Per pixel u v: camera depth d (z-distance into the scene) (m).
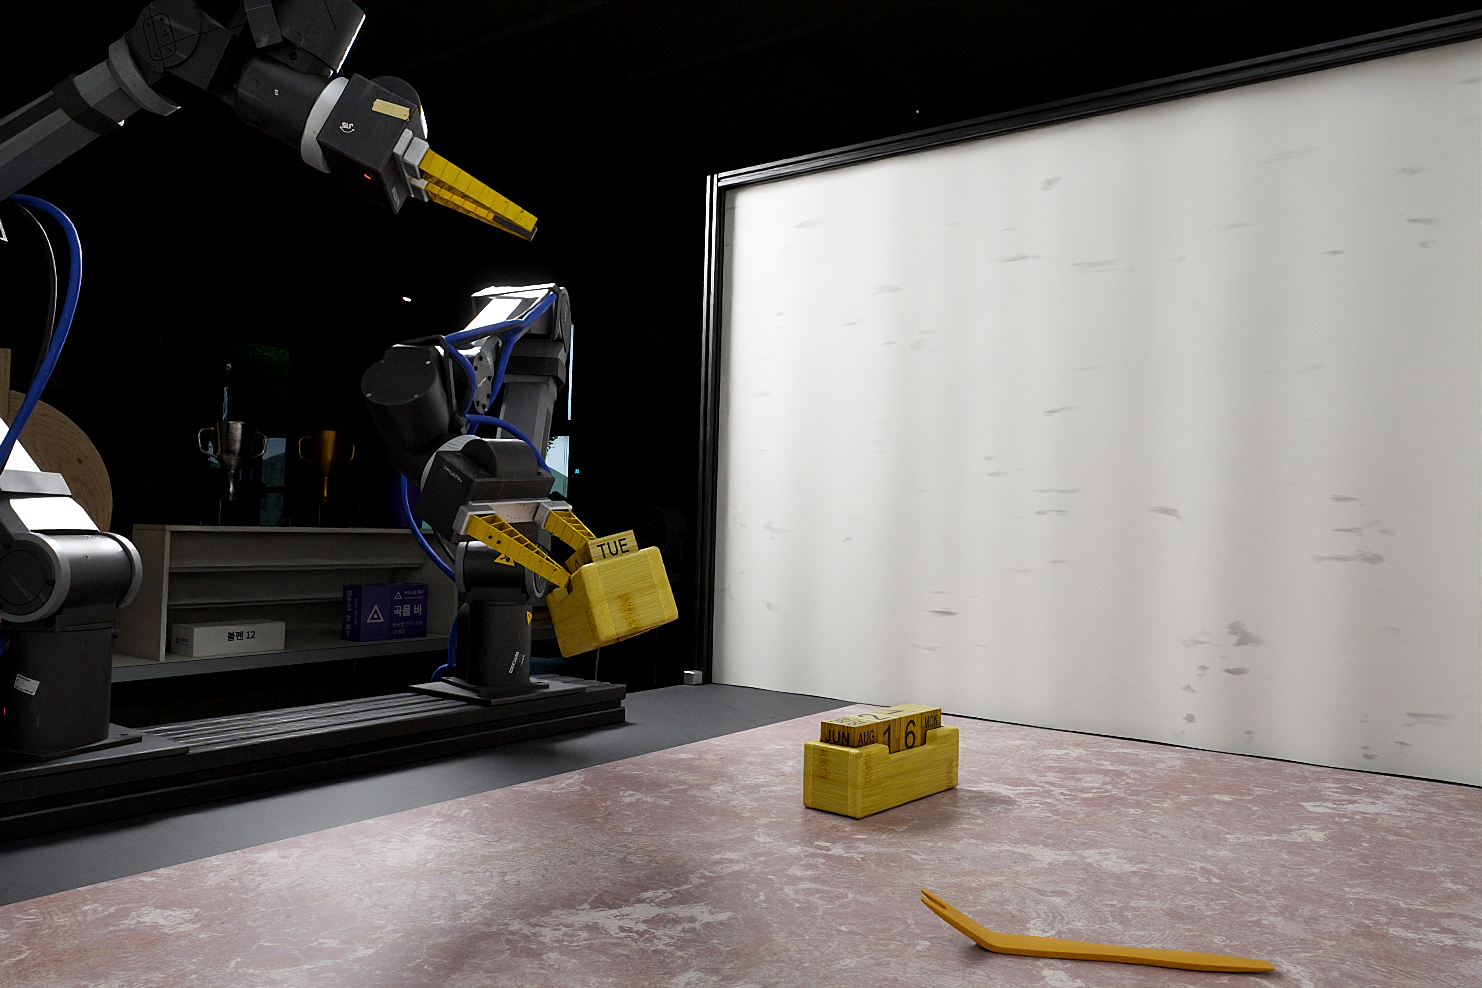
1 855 0.671
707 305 1.495
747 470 1.473
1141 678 1.157
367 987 0.494
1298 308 1.080
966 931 0.556
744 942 0.559
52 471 1.773
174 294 8.994
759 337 1.472
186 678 5.427
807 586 1.408
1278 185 1.095
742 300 1.489
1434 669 1.001
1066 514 1.207
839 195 1.405
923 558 1.312
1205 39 3.944
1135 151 1.182
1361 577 1.035
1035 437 1.234
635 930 0.572
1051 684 1.208
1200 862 0.718
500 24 3.974
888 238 1.356
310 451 2.063
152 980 0.496
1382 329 1.035
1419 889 0.674
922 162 1.335
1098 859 0.719
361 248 7.363
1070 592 1.201
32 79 4.450
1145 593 1.158
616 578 0.693
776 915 0.599
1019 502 1.243
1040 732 1.171
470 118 4.915
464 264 7.747
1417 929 0.604
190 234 7.113
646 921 0.585
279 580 2.172
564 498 5.073
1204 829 0.800
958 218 1.305
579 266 7.714
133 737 0.791
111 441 3.923
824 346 1.408
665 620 0.699
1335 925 0.607
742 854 0.709
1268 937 0.586
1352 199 1.055
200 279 8.486
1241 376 1.106
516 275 8.051
